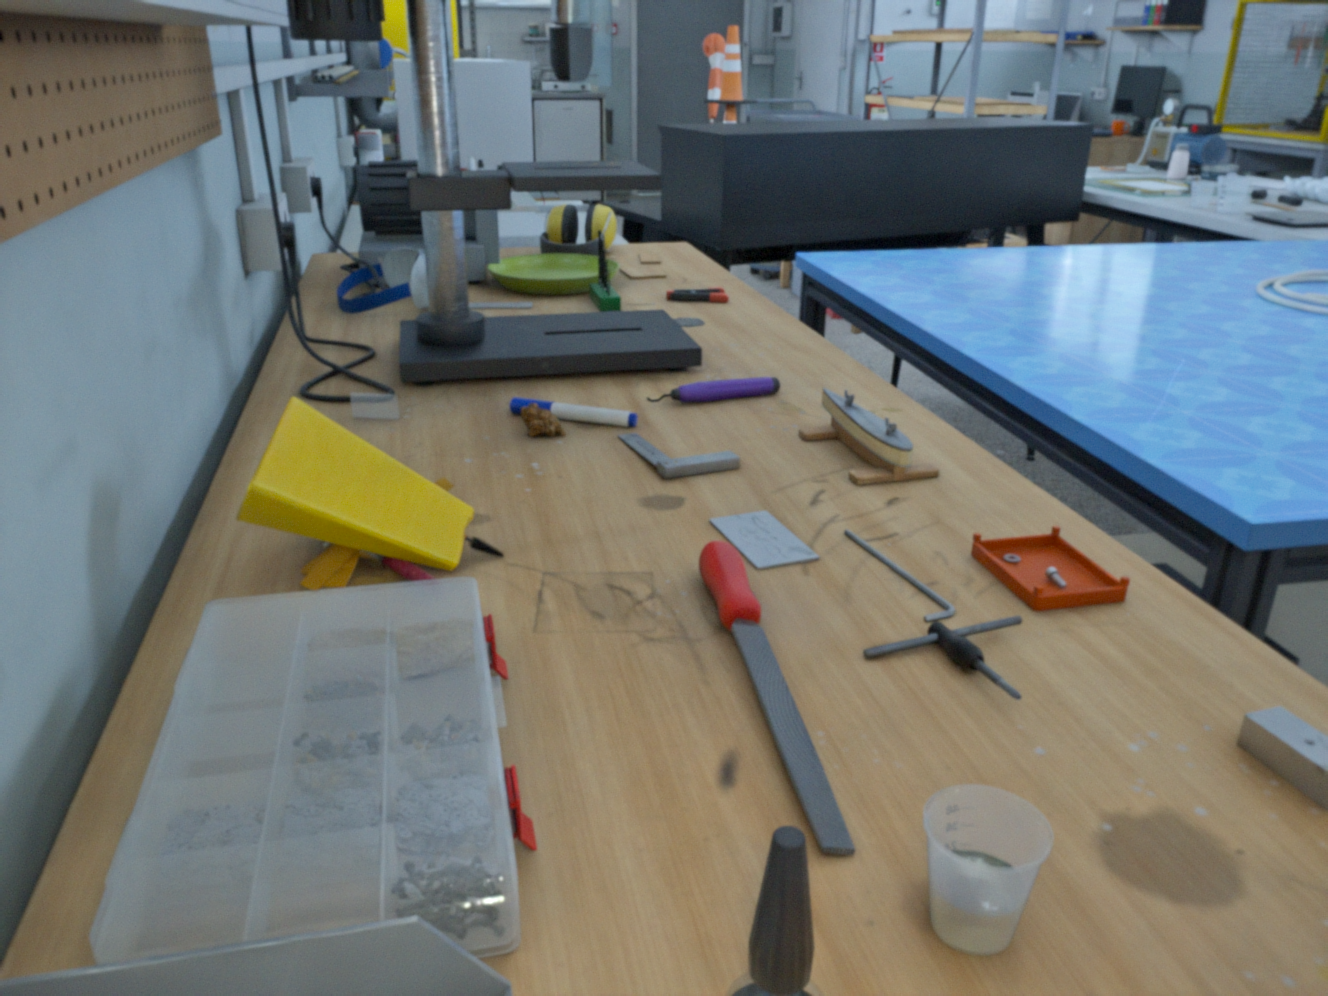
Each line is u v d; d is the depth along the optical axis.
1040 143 2.987
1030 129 2.954
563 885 0.476
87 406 0.664
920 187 2.862
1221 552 0.954
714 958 0.438
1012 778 0.548
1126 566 0.775
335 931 0.352
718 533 0.822
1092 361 1.365
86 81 0.642
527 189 1.126
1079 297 1.720
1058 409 1.185
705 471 0.935
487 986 0.375
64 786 0.574
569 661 0.649
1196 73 6.792
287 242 1.317
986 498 0.891
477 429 1.041
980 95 8.200
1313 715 0.603
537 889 0.473
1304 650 1.955
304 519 0.711
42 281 0.603
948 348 1.445
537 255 1.752
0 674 0.505
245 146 1.300
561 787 0.539
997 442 3.667
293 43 2.096
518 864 0.488
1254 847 0.502
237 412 1.173
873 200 2.811
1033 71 8.218
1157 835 0.509
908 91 8.065
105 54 0.688
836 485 0.915
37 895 0.467
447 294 1.206
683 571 0.762
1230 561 0.957
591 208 1.913
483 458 0.968
